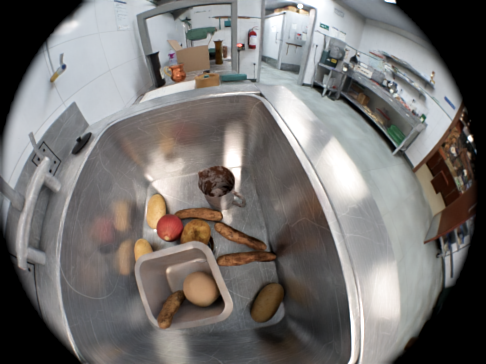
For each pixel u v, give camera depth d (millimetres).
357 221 109
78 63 116
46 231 74
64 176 139
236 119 301
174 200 390
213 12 1155
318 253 128
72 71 110
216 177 369
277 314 227
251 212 374
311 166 147
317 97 2358
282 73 3327
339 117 1938
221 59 809
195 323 152
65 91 119
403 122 1340
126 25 225
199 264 296
